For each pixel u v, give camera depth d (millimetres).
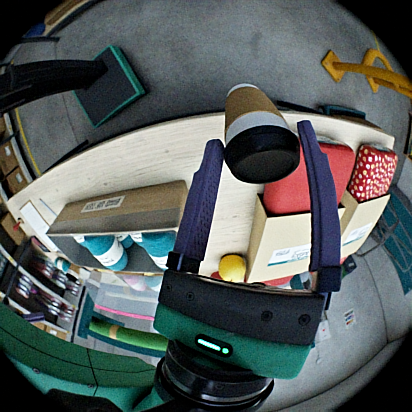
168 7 392
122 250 300
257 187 310
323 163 65
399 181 1046
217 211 353
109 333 608
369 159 184
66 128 945
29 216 387
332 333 1372
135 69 703
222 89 864
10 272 770
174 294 73
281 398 733
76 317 1382
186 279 73
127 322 2507
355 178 245
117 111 775
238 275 413
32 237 488
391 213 1173
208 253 463
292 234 295
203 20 496
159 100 913
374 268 1706
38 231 451
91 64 422
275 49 604
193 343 54
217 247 443
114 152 260
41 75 181
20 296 795
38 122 814
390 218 1198
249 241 419
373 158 174
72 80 392
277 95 850
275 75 749
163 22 493
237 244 434
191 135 246
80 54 527
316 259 52
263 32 520
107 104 698
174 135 245
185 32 569
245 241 426
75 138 1026
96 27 386
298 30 423
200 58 714
